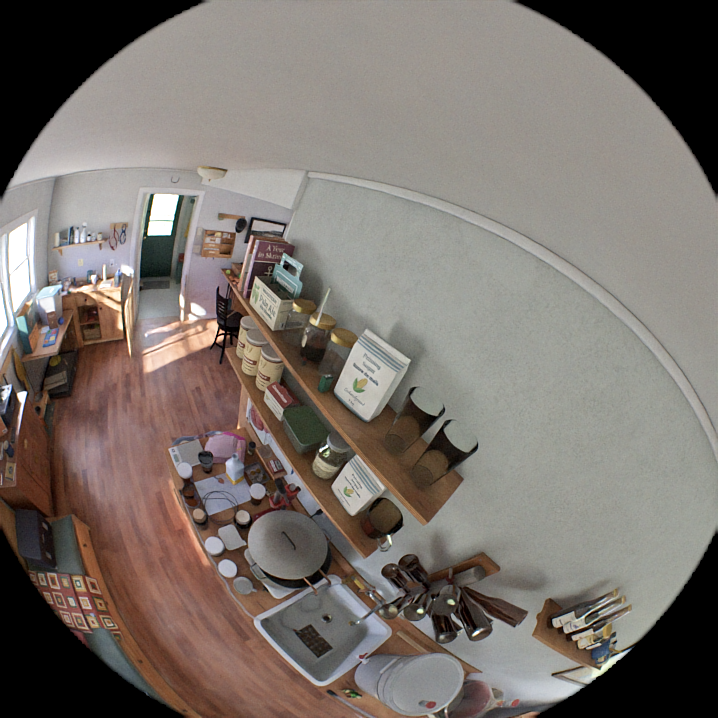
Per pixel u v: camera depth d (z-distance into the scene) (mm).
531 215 263
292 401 893
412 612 733
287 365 680
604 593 206
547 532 393
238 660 629
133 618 456
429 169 314
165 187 1978
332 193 737
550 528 389
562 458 385
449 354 557
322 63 91
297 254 907
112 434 1549
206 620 820
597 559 271
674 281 82
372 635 766
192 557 1202
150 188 1821
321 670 520
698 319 66
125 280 2326
